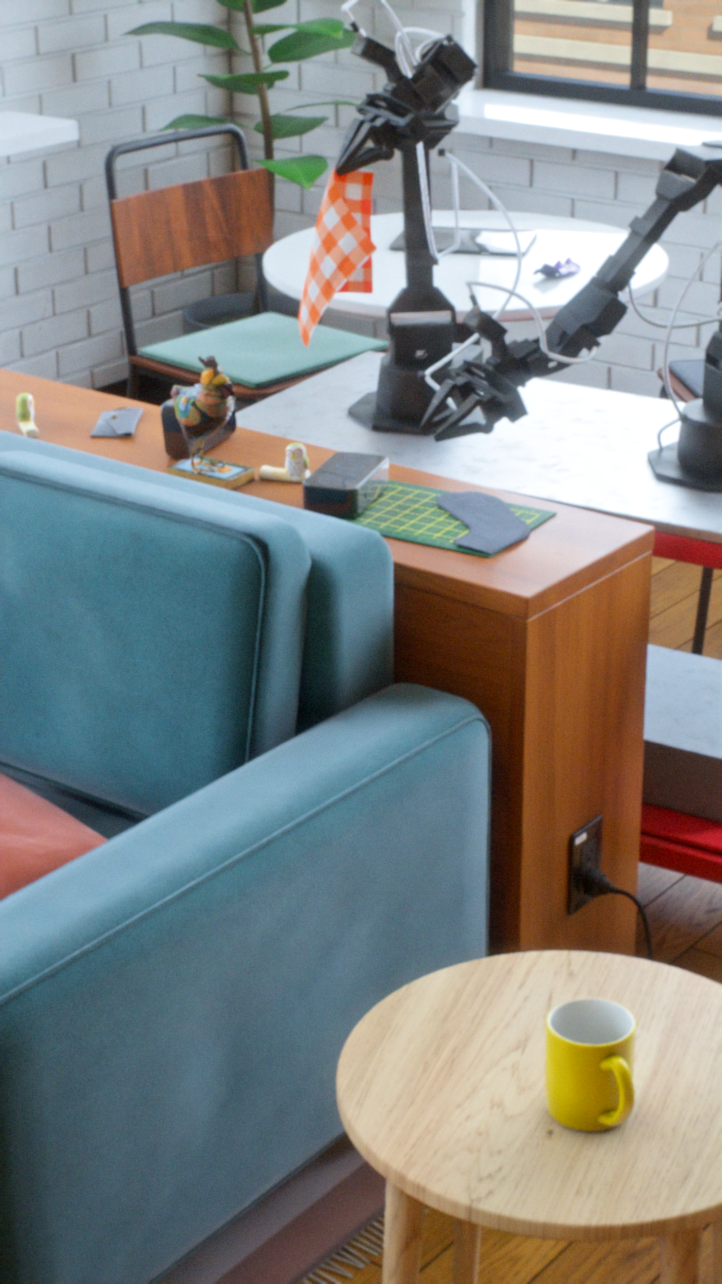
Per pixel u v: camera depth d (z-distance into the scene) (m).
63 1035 2.179
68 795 2.805
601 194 5.107
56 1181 2.224
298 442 3.197
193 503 2.648
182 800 2.482
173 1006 2.305
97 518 2.678
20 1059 2.140
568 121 4.918
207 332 4.635
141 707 2.665
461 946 2.745
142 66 5.401
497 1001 2.280
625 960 2.349
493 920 2.873
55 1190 2.226
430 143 3.318
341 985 2.558
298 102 5.547
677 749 3.208
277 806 2.443
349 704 2.697
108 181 4.435
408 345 3.364
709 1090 2.137
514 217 4.357
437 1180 2.015
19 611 2.766
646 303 5.123
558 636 2.750
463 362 3.069
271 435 3.227
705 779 3.200
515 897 2.835
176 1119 2.359
